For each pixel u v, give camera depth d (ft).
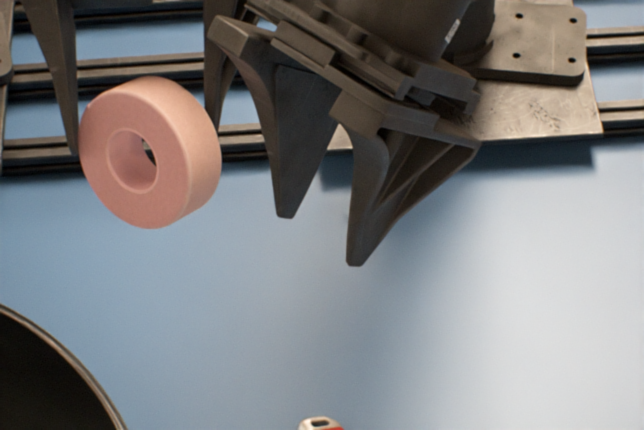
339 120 2.002
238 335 3.373
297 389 3.289
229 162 3.665
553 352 3.331
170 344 3.362
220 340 3.366
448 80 2.132
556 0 3.846
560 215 3.552
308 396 3.278
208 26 2.349
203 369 3.323
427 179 2.286
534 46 3.708
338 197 3.596
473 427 3.225
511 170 3.634
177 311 3.414
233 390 3.290
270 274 3.469
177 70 3.754
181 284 3.457
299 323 3.389
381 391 3.282
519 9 3.783
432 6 2.074
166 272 3.477
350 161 3.659
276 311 3.409
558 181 3.612
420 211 3.567
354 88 1.989
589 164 3.641
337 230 3.539
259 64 2.129
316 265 3.481
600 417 3.232
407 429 3.225
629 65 3.827
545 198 3.583
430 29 2.089
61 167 3.634
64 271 3.484
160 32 3.924
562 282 3.440
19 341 2.556
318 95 2.287
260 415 3.252
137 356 3.345
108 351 3.354
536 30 3.740
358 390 3.284
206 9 2.337
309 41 2.031
